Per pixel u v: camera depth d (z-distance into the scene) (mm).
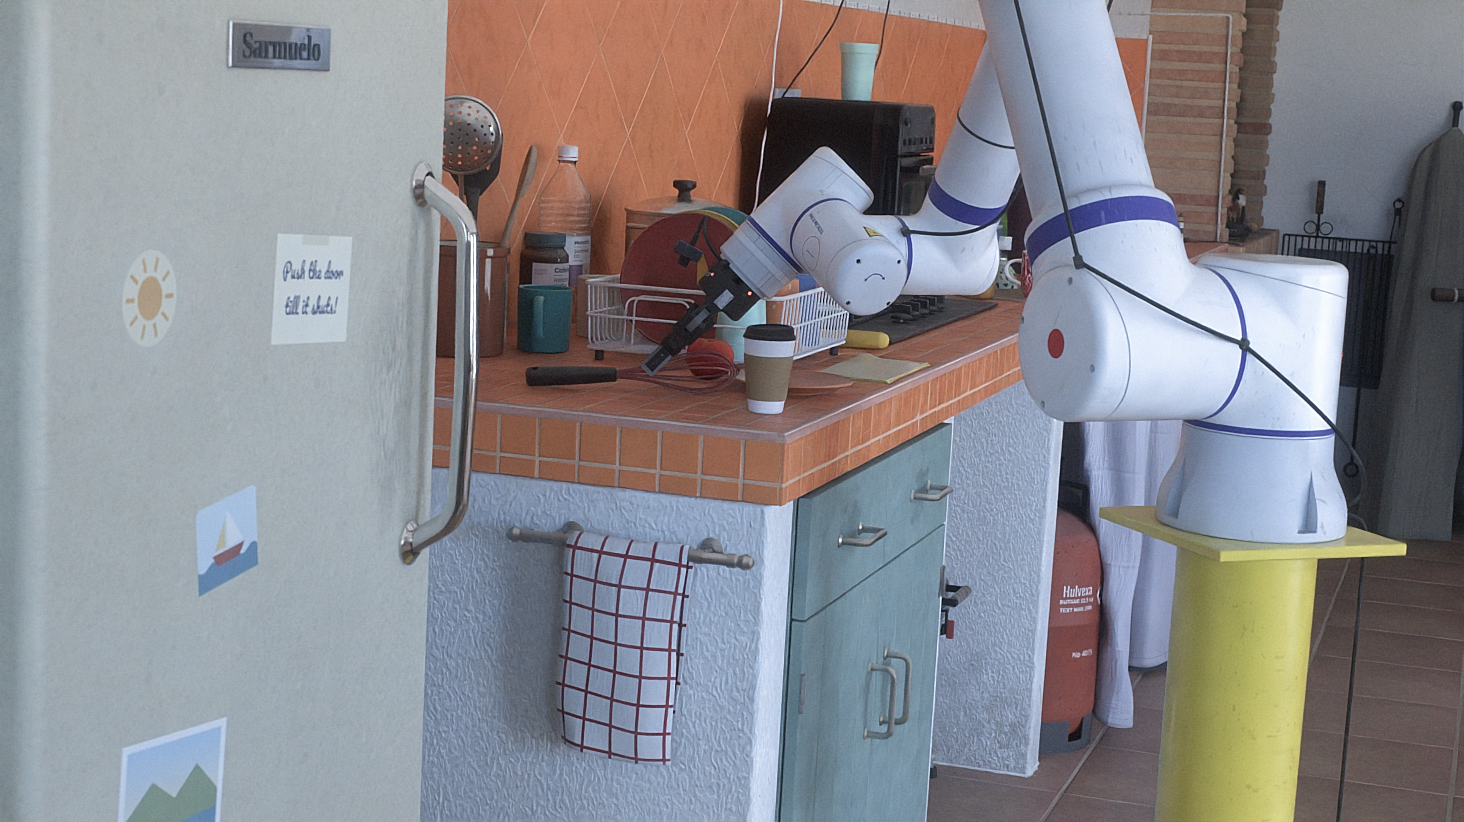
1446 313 7417
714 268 2959
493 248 3229
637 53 4144
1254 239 7228
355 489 1913
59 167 1479
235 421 1719
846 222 2840
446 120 3122
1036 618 4511
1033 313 2335
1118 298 2252
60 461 1512
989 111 2762
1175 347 2267
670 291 3214
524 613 2846
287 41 1731
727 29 4596
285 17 1731
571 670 2769
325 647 1889
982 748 4579
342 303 1859
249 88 1692
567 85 3855
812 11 5128
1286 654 2397
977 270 2906
